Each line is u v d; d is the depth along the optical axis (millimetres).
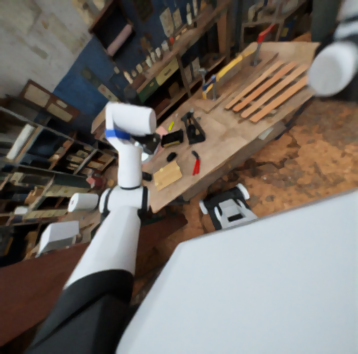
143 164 871
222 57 1797
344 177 797
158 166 778
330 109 988
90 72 1350
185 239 1204
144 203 261
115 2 1207
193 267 52
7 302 187
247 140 536
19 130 1613
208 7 1207
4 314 178
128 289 118
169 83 2027
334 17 863
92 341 57
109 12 1240
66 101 1655
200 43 1959
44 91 1451
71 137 1771
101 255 128
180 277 51
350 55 109
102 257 125
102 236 154
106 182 951
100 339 59
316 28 978
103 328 63
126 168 249
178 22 1489
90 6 1148
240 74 697
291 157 1013
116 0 1188
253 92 618
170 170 697
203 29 1348
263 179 1065
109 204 228
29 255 1157
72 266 288
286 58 592
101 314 68
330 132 932
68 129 1955
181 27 1535
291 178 959
